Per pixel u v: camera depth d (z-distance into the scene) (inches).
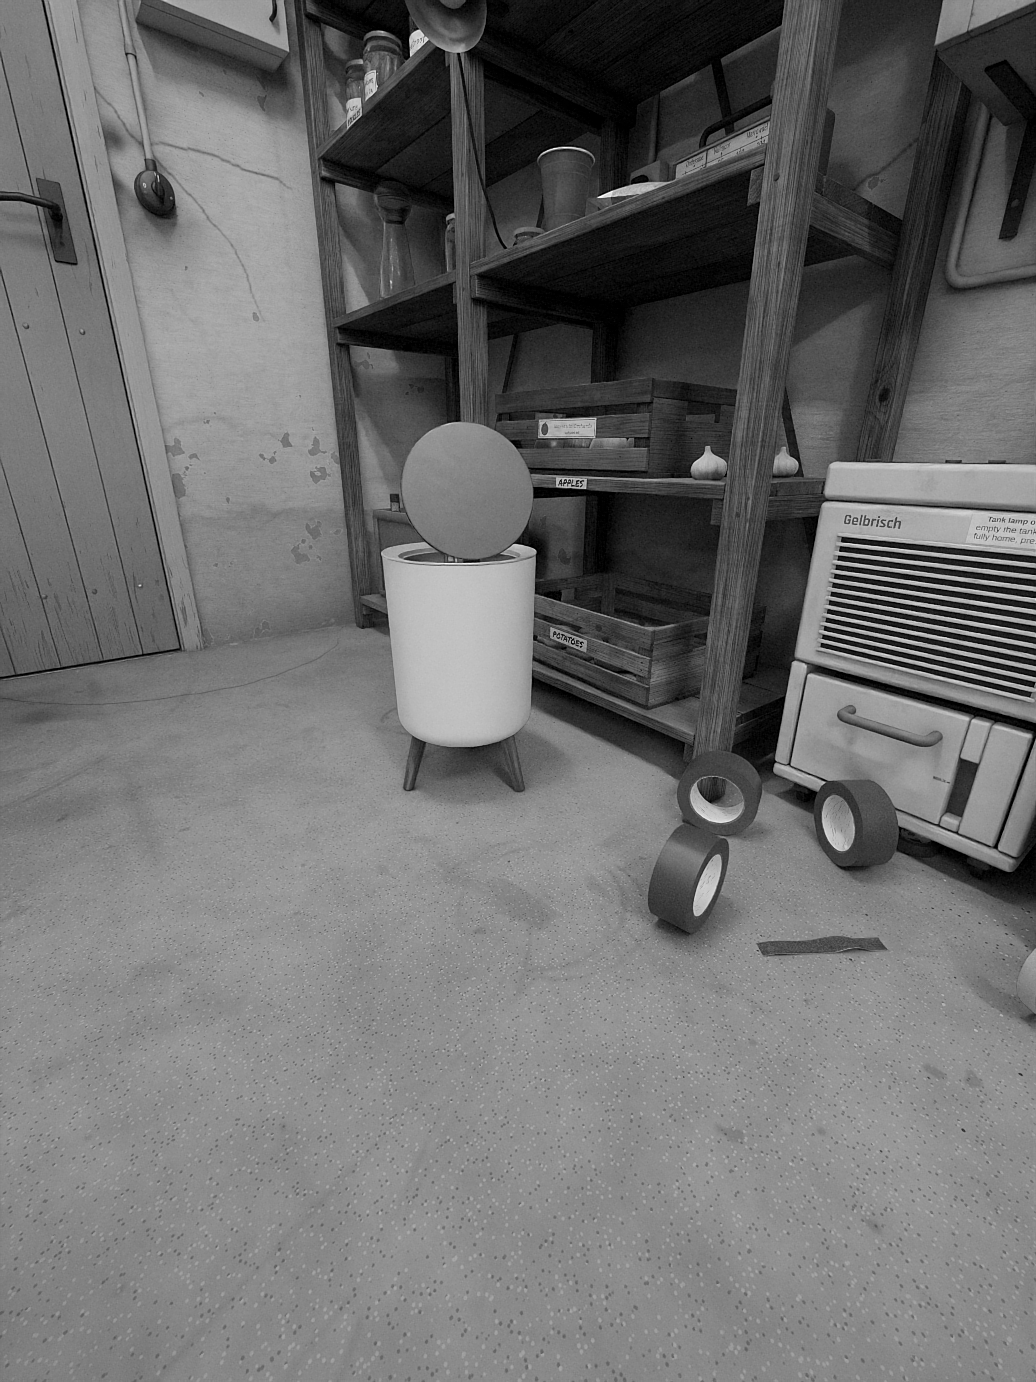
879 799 31.40
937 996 25.16
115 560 61.84
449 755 45.03
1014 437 36.76
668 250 39.74
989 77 29.30
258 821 36.69
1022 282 34.94
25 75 48.69
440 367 77.54
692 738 38.94
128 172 54.08
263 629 73.17
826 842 34.07
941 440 39.66
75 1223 17.46
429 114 51.64
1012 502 26.34
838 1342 15.26
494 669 35.43
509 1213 17.80
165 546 63.81
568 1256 16.85
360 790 40.20
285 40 54.84
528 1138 19.76
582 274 45.13
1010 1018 24.20
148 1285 16.18
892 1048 22.92
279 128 60.02
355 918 29.08
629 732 49.11
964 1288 16.28
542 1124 20.18
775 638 52.00
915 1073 21.99
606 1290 16.17
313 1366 14.77
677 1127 20.13
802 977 26.02
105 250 54.26
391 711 52.68
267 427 67.08
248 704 53.85
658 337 54.39
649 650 40.96
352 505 72.14
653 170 49.78
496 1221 17.61
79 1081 21.41
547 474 46.07
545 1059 22.36
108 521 60.54
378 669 63.00
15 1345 15.07
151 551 63.58
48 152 50.70
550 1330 15.42
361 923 28.77
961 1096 21.21
